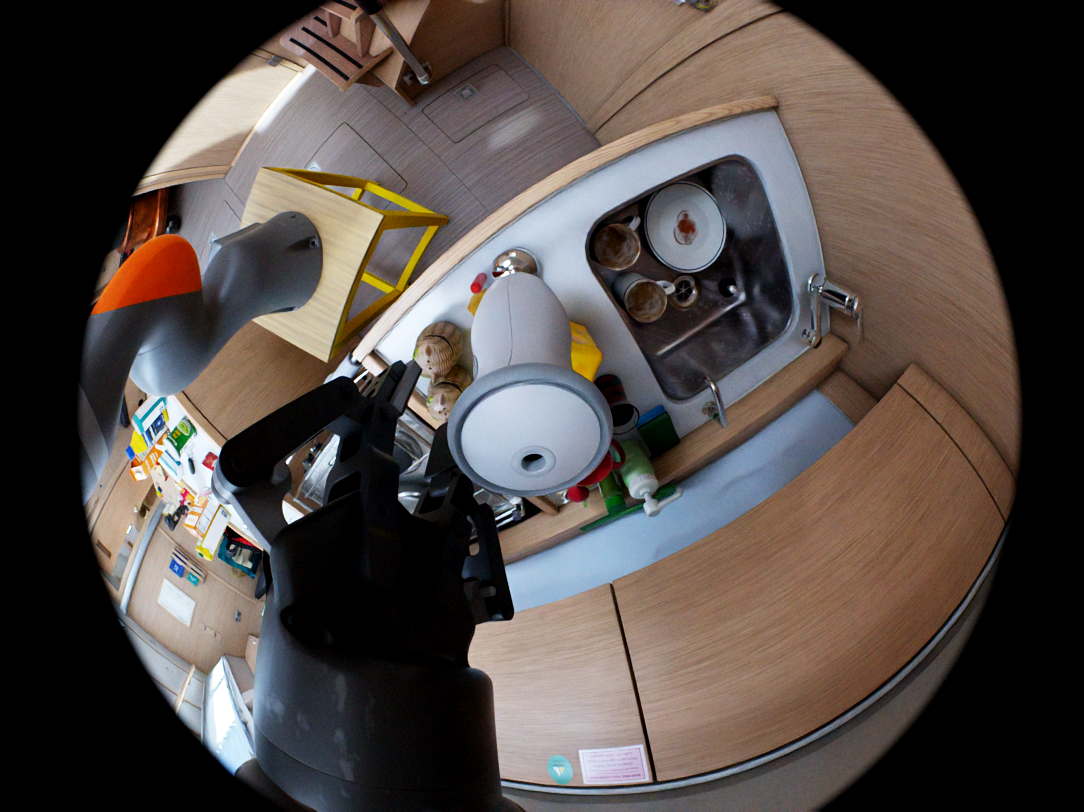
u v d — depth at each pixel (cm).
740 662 21.8
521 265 32.7
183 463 44.0
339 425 8.9
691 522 55.3
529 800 16.7
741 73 14.9
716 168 32.9
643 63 27.9
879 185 11.0
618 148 24.7
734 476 55.0
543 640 39.5
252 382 58.6
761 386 52.1
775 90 13.3
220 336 23.8
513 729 29.0
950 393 13.5
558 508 67.2
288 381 72.9
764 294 49.8
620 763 18.7
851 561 19.6
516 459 7.9
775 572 26.5
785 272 38.6
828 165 17.7
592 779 17.8
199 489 52.2
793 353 48.4
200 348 19.3
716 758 13.4
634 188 29.8
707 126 22.5
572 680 32.1
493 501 71.3
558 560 69.3
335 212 37.5
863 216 18.3
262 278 28.9
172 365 13.9
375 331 35.9
